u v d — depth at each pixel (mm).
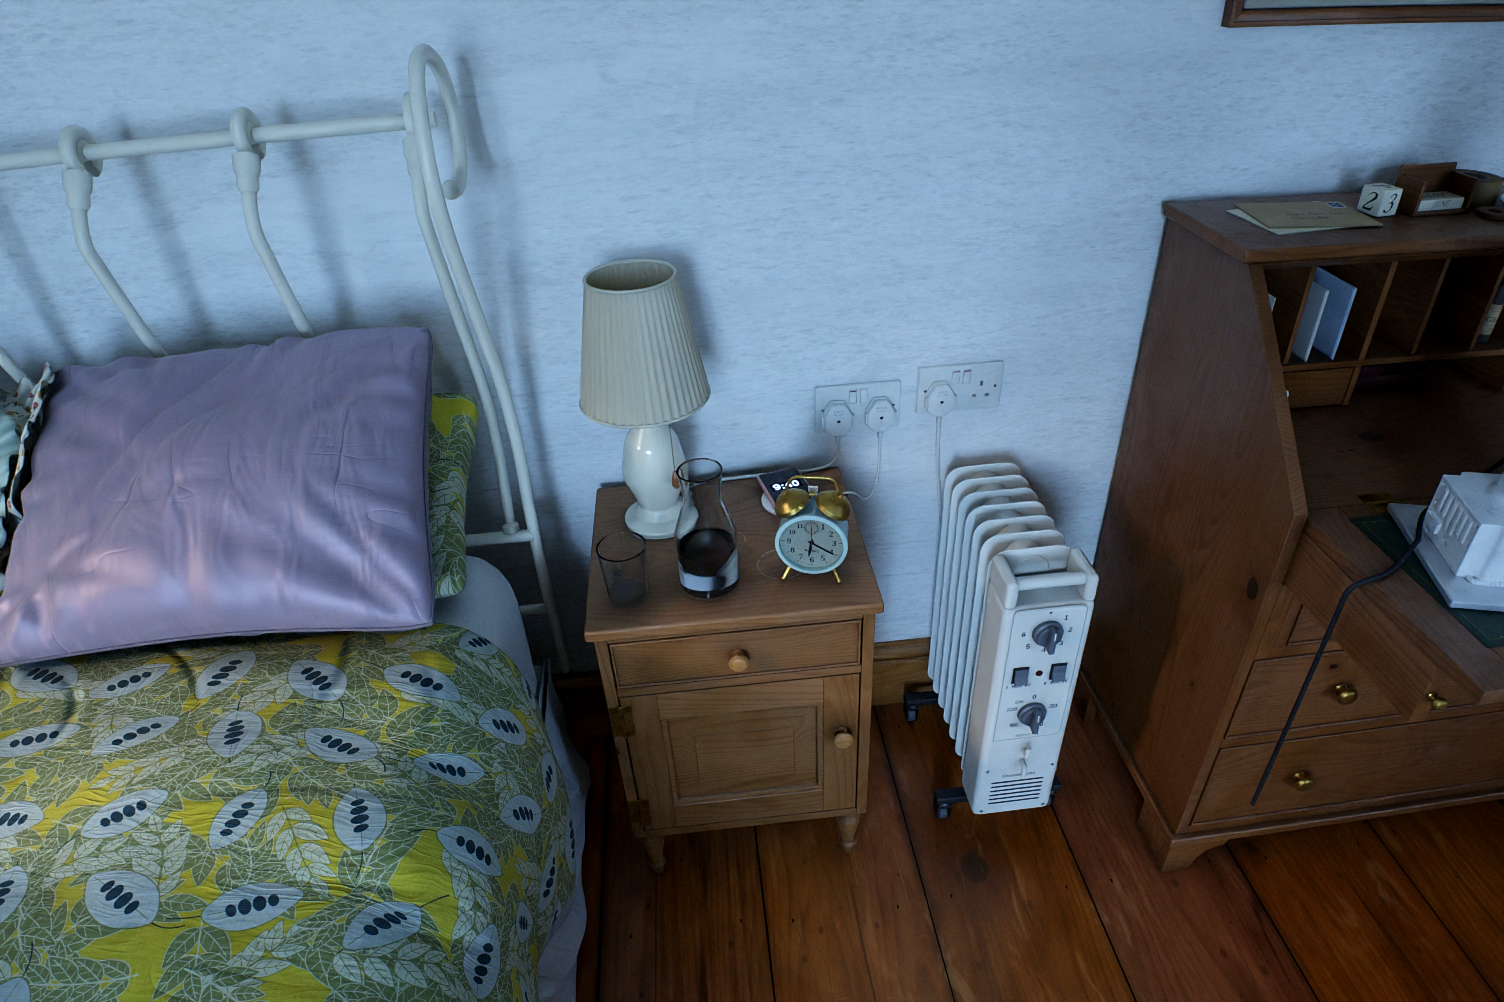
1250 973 1385
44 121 1140
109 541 967
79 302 1281
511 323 1367
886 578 1730
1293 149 1323
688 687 1309
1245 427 1198
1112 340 1481
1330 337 1307
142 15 1085
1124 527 1585
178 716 946
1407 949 1396
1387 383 1385
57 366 1332
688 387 1240
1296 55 1245
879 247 1354
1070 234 1370
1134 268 1411
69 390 1125
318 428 1059
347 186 1230
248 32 1110
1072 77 1238
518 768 1043
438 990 774
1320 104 1287
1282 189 1357
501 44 1149
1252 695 1307
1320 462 1223
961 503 1469
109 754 890
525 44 1152
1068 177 1319
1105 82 1245
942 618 1667
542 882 1049
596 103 1201
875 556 1696
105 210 1213
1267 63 1248
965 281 1398
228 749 892
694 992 1413
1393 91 1285
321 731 940
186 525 979
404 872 826
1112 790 1691
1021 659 1337
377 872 816
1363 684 1320
